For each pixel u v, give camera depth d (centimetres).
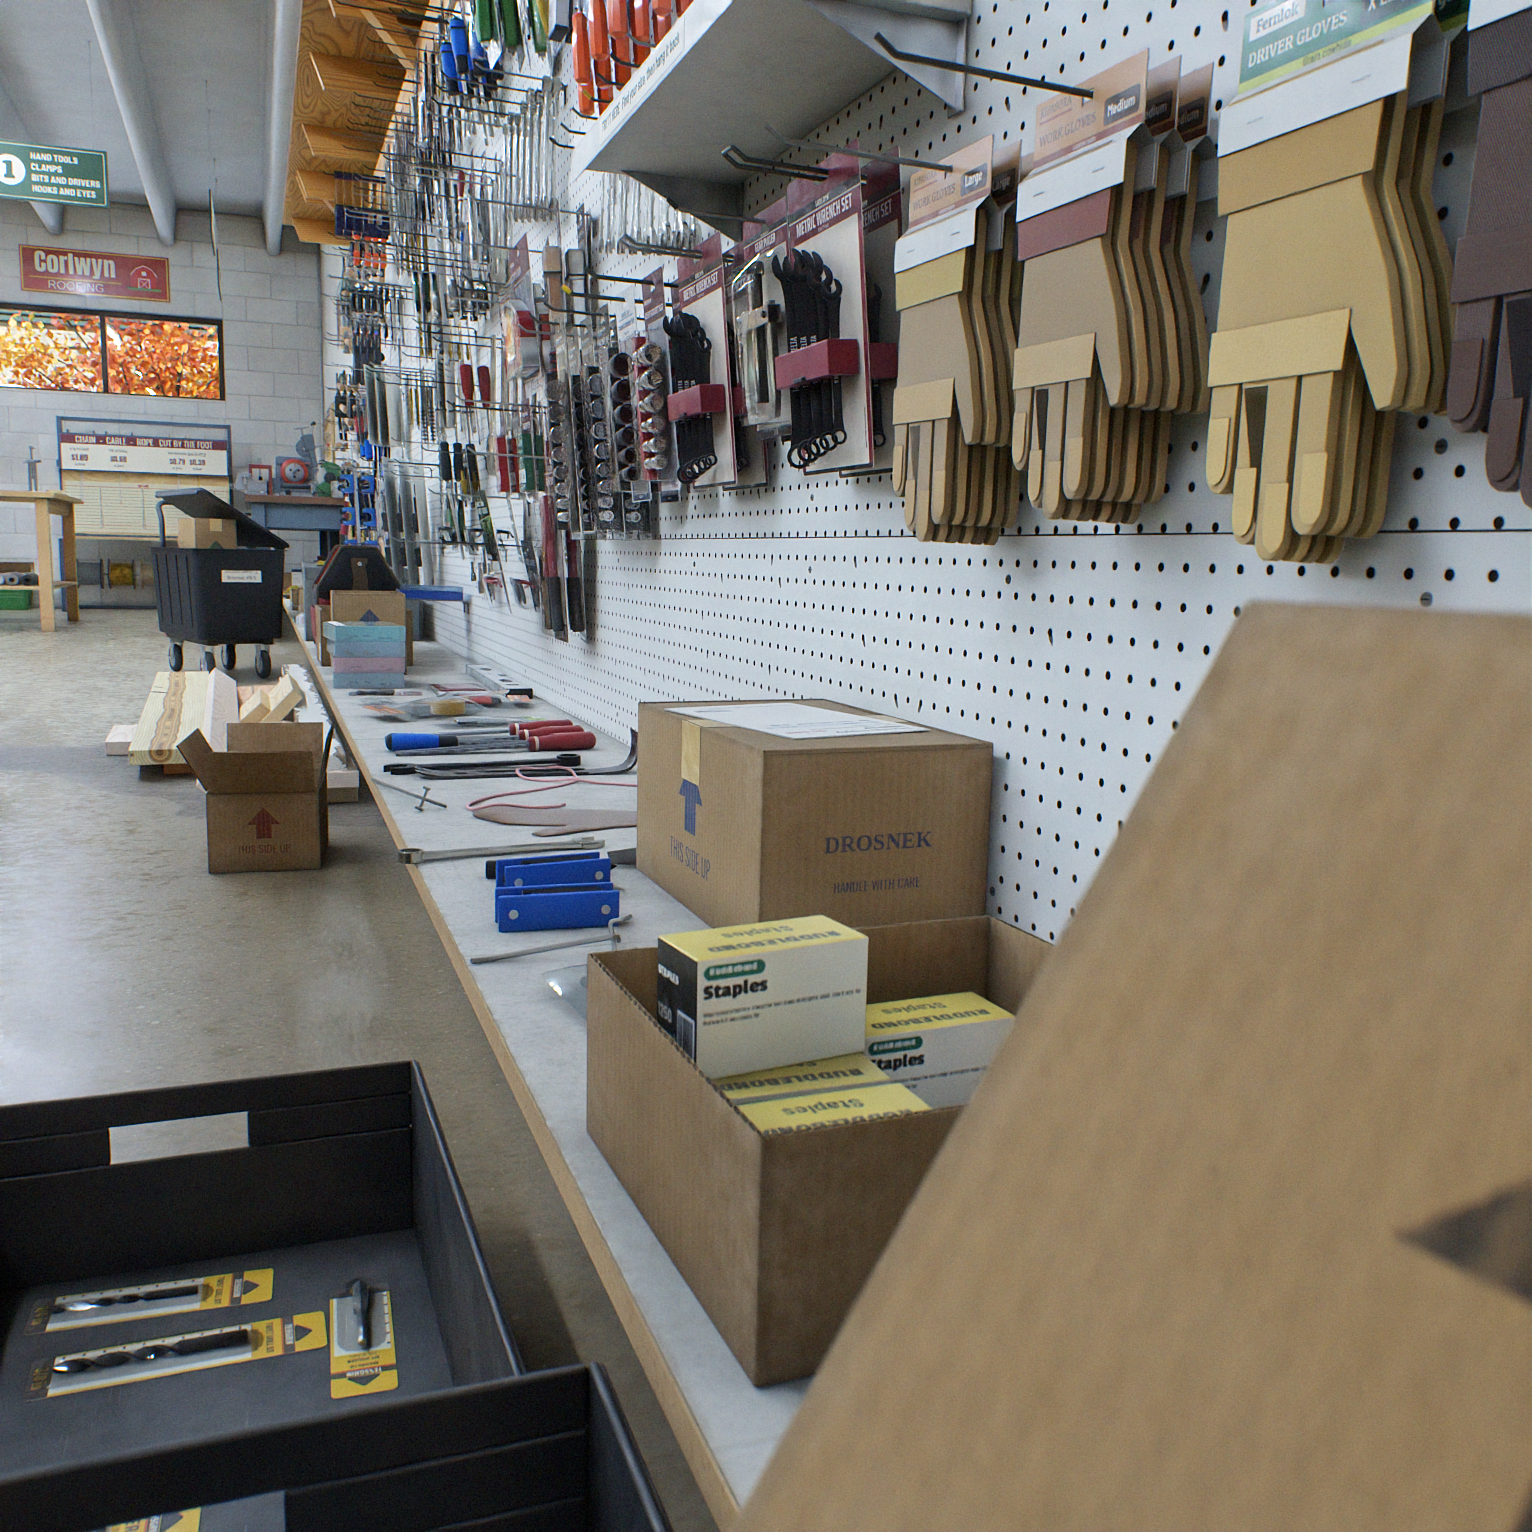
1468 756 15.9
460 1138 132.0
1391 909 15.5
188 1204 106.3
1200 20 82.4
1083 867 96.9
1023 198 87.3
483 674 307.4
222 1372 92.9
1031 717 102.8
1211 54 81.5
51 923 202.3
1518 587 62.8
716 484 155.1
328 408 1055.4
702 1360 51.7
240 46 737.0
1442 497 66.7
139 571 1128.6
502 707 262.9
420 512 417.2
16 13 698.1
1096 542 94.2
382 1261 107.9
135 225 1089.9
